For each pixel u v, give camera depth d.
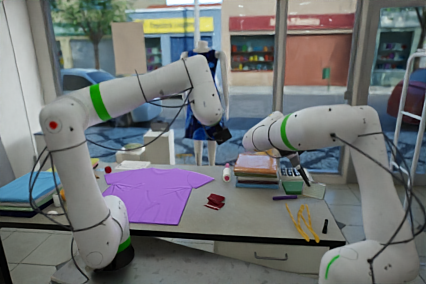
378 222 0.803
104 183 1.628
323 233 1.137
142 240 1.236
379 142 0.832
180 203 1.386
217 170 1.795
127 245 1.092
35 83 3.539
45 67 3.579
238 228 1.182
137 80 0.927
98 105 0.900
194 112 0.948
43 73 3.605
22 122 3.343
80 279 1.018
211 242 2.478
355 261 0.729
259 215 1.277
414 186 3.471
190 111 3.064
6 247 2.446
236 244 1.152
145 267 1.074
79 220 0.810
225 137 1.114
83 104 0.843
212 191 1.514
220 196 1.429
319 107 0.813
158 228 1.189
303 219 1.236
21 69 3.315
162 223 1.213
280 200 1.407
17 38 3.251
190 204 1.383
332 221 1.219
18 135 3.288
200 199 1.430
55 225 1.227
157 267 1.074
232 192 1.499
